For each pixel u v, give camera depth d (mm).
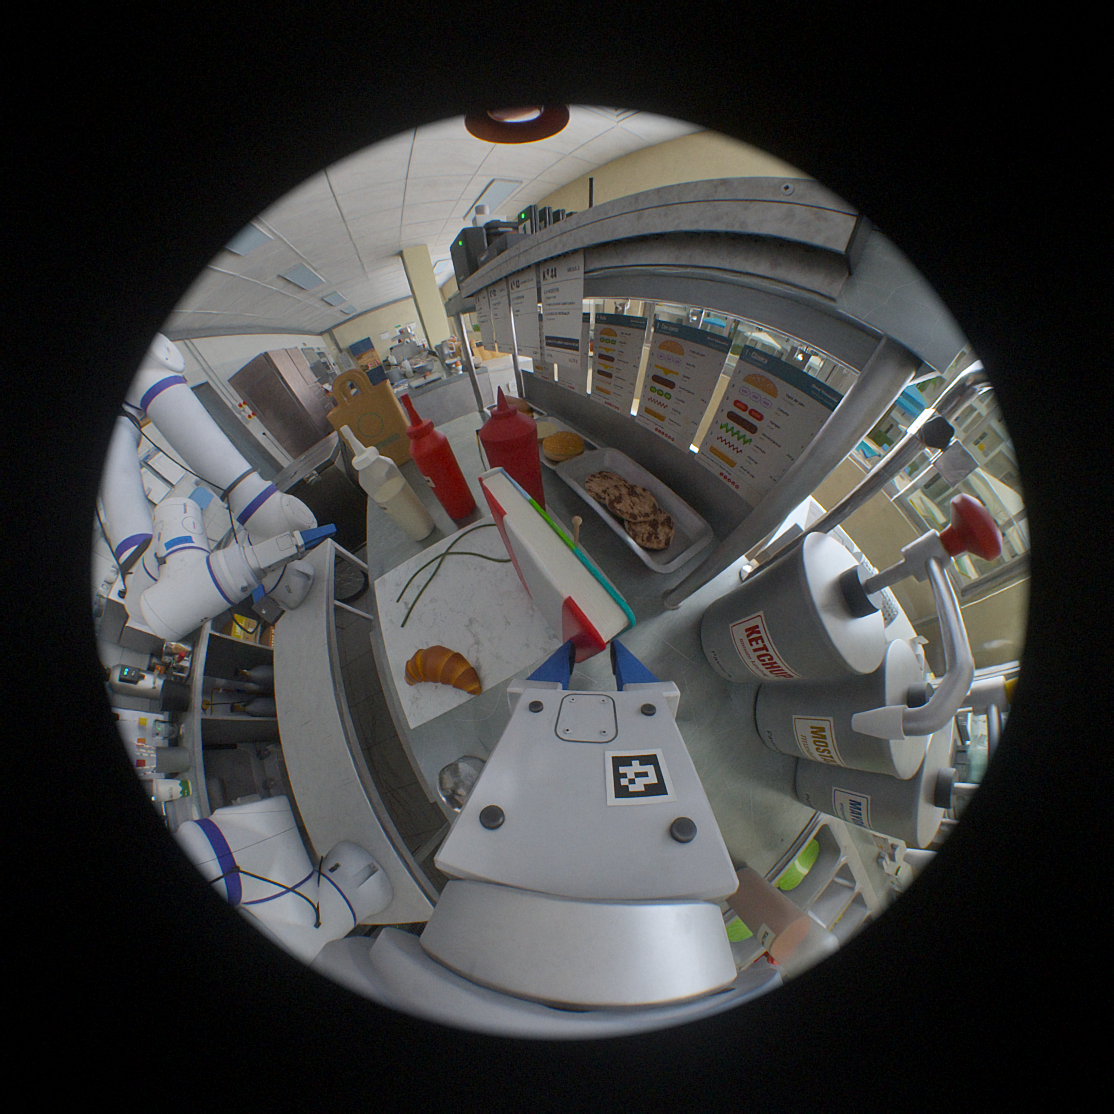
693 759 213
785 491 106
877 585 83
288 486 590
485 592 337
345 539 994
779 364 132
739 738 217
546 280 119
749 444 233
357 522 980
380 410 390
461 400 1257
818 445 72
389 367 4571
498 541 383
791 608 139
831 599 111
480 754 228
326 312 1517
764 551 371
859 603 94
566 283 110
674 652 287
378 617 319
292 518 361
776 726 184
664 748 52
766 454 218
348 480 786
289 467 721
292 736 278
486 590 339
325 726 314
